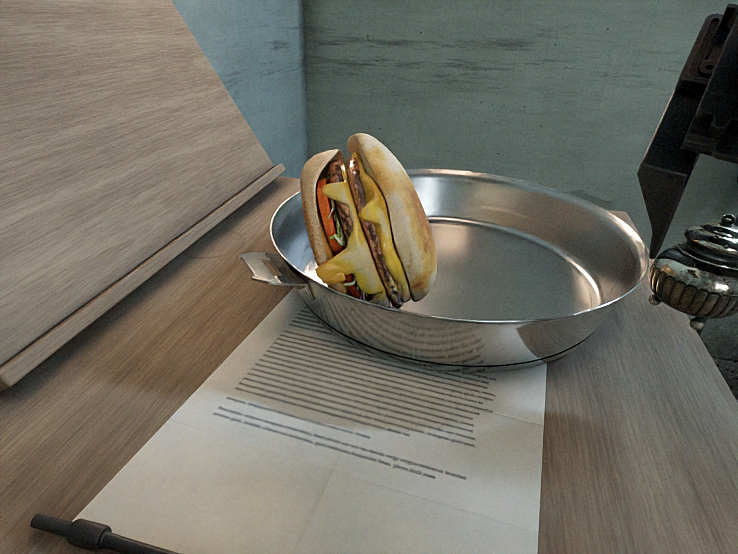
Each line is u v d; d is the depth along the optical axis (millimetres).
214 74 640
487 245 511
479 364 335
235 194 587
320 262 324
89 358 349
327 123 1426
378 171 318
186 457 277
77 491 257
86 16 483
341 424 301
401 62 1308
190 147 546
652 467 279
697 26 1132
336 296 333
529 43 1222
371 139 337
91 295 382
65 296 364
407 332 322
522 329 310
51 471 267
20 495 254
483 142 1353
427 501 257
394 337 331
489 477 270
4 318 323
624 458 284
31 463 271
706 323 1443
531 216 525
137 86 509
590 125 1275
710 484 270
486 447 288
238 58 1000
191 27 834
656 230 278
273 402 316
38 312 343
